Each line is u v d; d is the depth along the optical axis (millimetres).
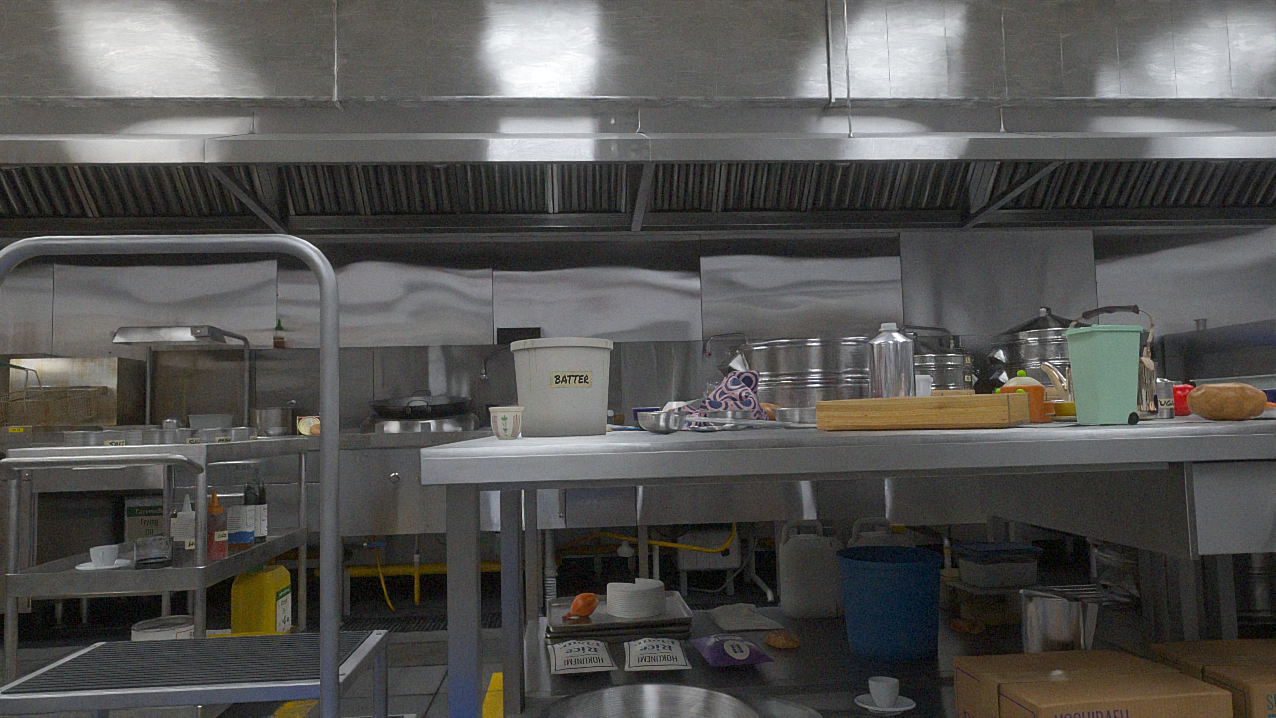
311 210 4196
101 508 3667
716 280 4447
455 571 994
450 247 4362
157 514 3796
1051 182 4367
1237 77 4094
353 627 3314
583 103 3911
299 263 4302
